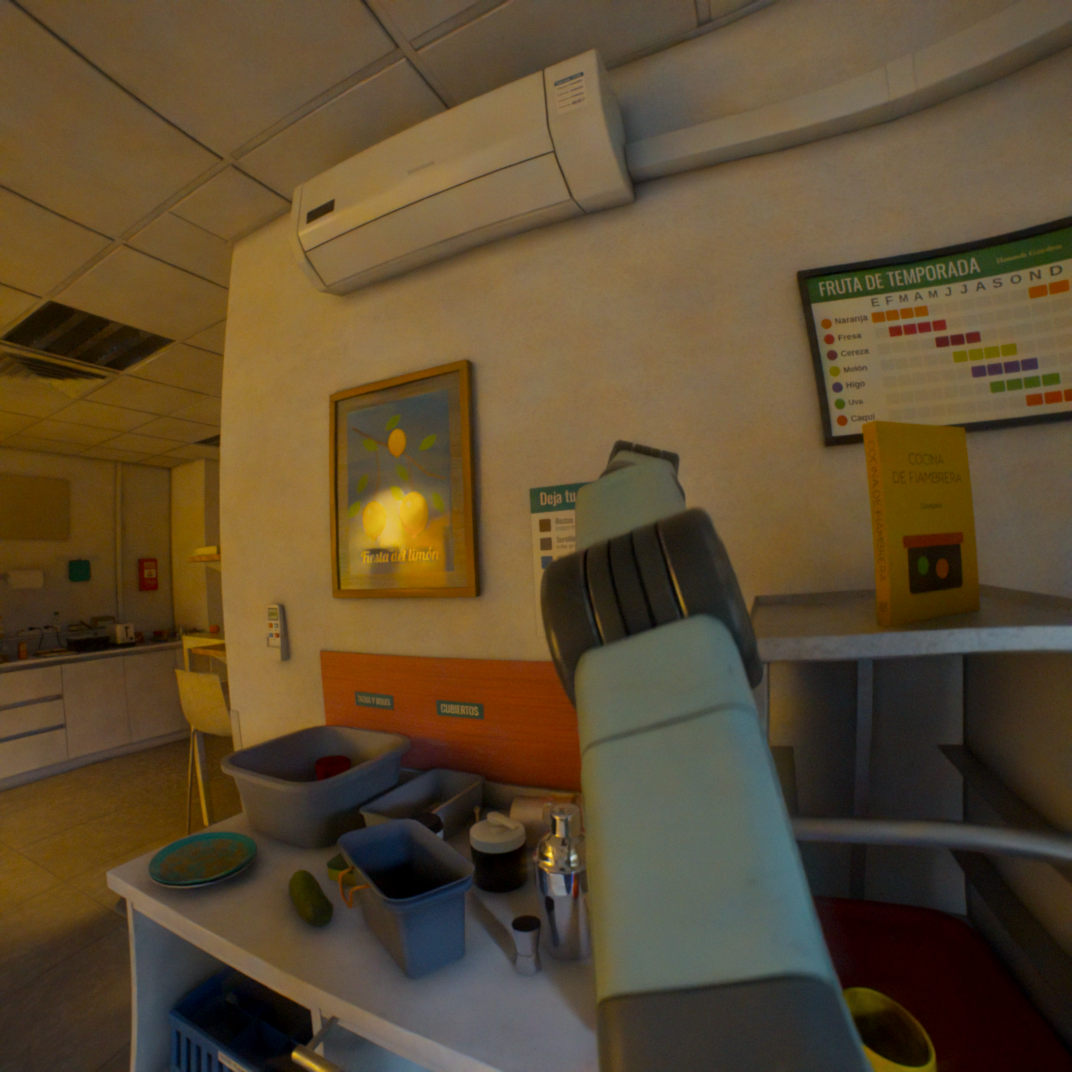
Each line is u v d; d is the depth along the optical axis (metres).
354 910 0.736
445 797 1.151
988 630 0.360
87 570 4.101
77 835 2.485
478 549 1.167
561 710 1.072
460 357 1.200
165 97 1.026
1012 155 0.743
